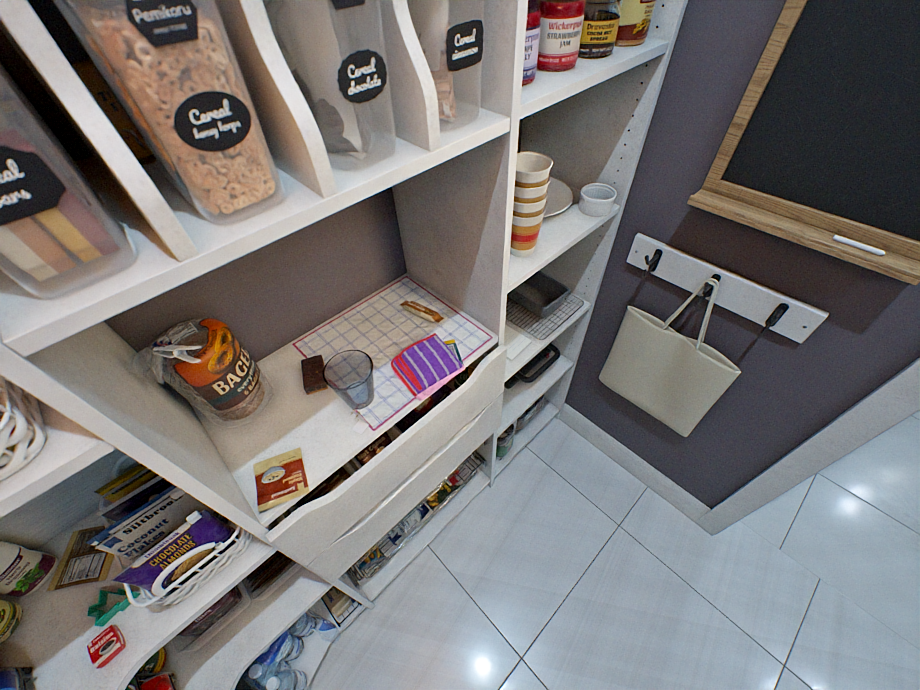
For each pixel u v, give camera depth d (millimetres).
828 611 1366
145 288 364
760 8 674
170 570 619
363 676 1304
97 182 493
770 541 1515
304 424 808
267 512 695
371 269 1018
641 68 833
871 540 1503
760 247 874
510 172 641
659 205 986
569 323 1265
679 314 1115
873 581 1418
